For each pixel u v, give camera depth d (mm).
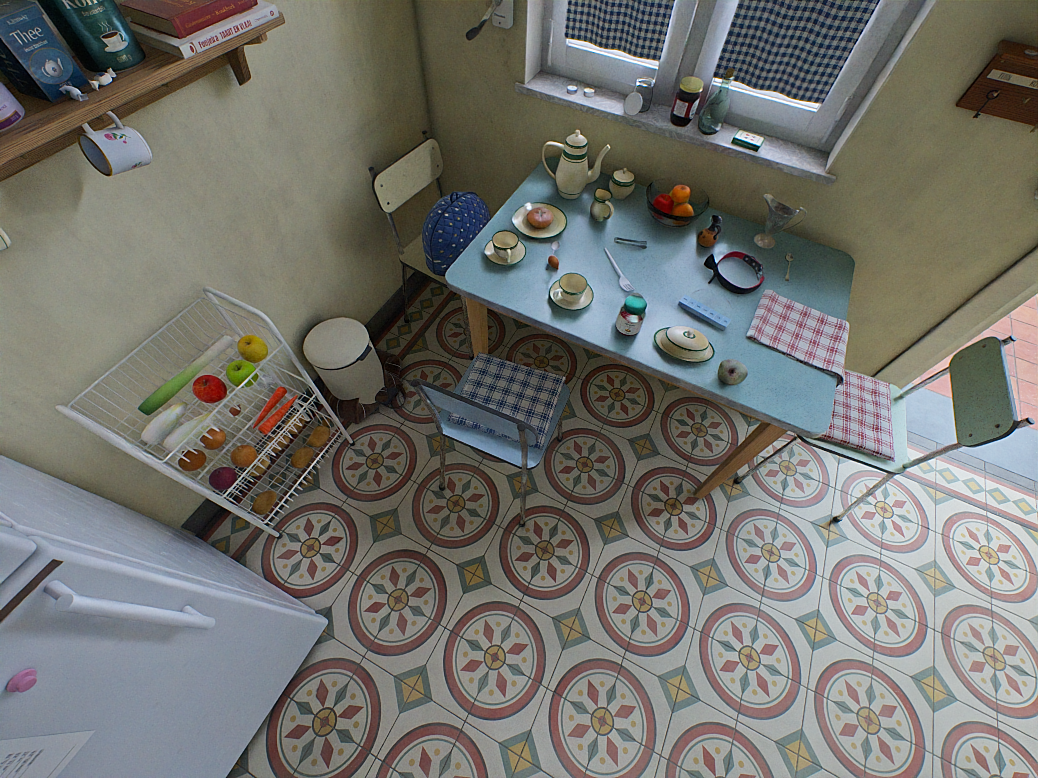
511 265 1473
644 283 1455
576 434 2007
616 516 1821
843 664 1579
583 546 1754
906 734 1481
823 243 1617
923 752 1458
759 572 1730
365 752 1399
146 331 1243
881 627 1647
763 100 1468
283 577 1651
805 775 1415
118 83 847
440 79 1806
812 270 1520
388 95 1693
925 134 1266
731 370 1217
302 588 1634
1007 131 1188
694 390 1274
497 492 1853
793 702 1515
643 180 1743
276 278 1569
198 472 1606
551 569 1704
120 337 1189
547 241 1541
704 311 1372
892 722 1497
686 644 1592
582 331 1339
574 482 1889
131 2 909
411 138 1909
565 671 1534
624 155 1702
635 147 1660
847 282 1497
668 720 1474
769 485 1918
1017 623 1673
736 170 1563
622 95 1656
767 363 1306
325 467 1878
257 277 1497
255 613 1105
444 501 1824
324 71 1412
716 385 1258
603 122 1644
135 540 961
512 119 1797
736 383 1221
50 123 772
